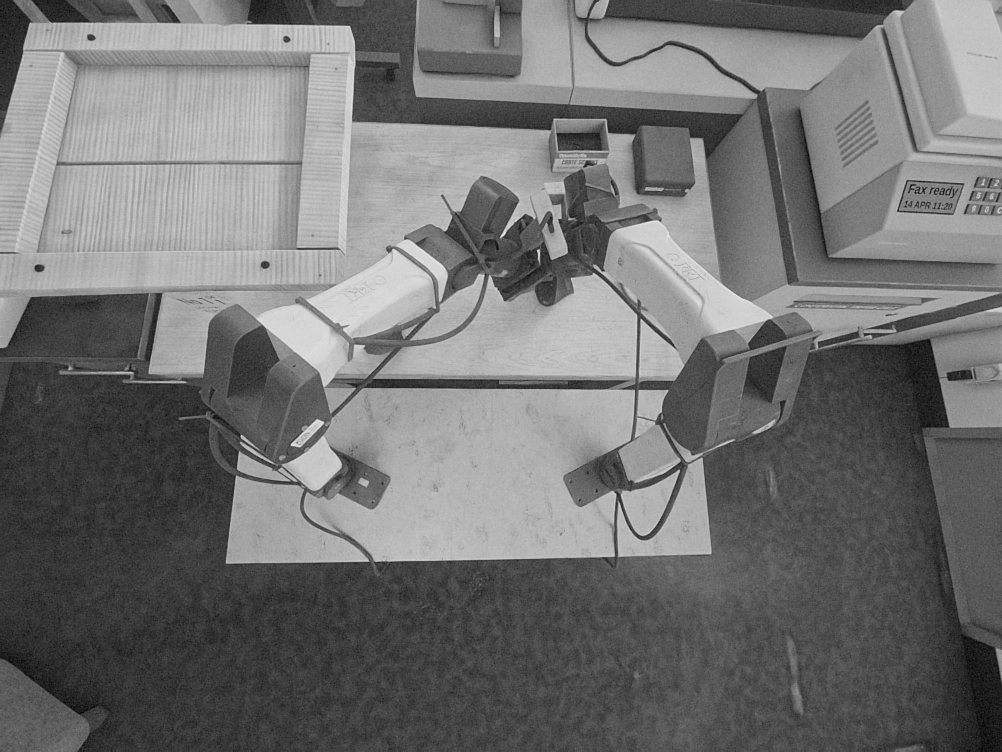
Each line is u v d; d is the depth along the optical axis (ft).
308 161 1.347
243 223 1.353
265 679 4.165
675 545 2.120
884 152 1.758
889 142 1.735
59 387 4.618
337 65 1.431
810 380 5.230
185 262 1.249
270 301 2.145
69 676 4.052
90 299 2.049
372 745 4.107
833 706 4.454
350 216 2.274
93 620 4.168
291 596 4.339
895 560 4.828
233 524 2.005
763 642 4.547
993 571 4.492
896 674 4.564
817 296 2.417
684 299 0.980
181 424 4.624
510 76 2.301
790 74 2.441
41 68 1.357
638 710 4.328
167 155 1.387
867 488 4.987
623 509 1.767
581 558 4.608
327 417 1.028
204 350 2.071
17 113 1.317
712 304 0.936
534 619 4.447
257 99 1.454
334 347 0.900
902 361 5.372
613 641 4.452
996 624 4.450
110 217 1.328
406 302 1.115
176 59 1.438
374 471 2.068
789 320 0.861
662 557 4.666
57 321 2.052
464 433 2.169
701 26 2.472
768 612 4.616
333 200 1.324
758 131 2.359
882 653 4.601
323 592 4.368
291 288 1.283
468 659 4.326
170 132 1.405
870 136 1.823
